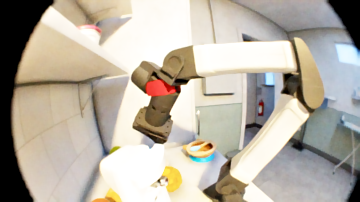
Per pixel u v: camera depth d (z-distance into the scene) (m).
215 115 1.414
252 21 1.278
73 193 0.173
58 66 0.107
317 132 1.377
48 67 0.079
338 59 0.547
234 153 1.622
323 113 1.216
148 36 0.499
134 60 0.512
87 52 0.126
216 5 1.078
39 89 0.099
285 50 0.128
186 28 0.543
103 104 0.509
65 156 0.207
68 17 0.114
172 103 0.249
